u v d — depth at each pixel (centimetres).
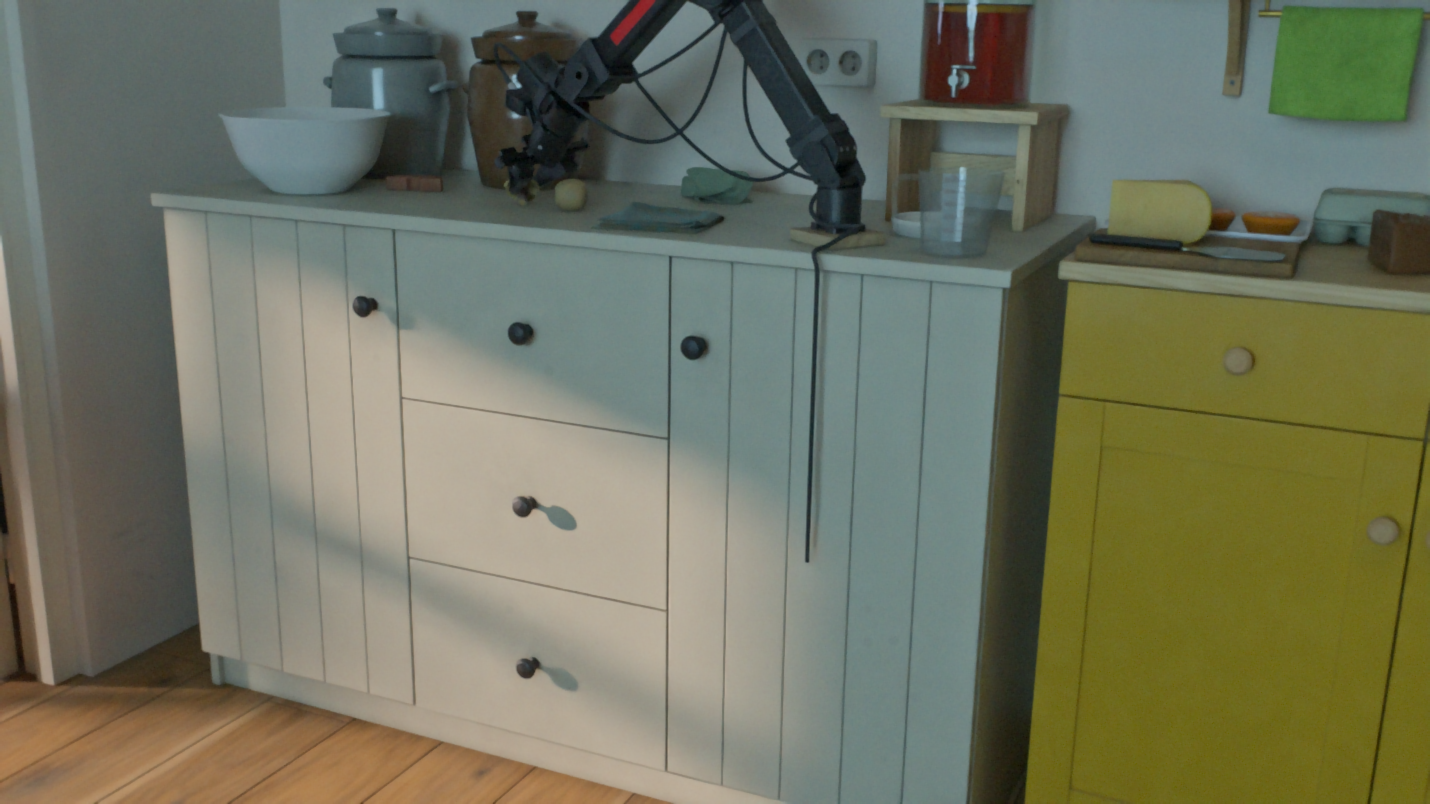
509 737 228.7
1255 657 183.1
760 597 198.9
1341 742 180.3
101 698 247.4
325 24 273.1
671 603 205.5
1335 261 182.7
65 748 230.7
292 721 240.7
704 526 200.0
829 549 192.5
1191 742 189.4
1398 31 183.6
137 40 246.4
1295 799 185.3
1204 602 184.2
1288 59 189.8
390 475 222.1
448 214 209.7
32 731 235.9
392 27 244.4
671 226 196.1
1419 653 173.7
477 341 209.0
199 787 220.1
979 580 184.3
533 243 200.9
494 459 212.8
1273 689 183.1
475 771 226.0
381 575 227.8
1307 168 206.2
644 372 198.2
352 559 229.6
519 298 204.1
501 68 216.1
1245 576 181.2
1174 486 182.3
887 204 209.9
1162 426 180.4
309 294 220.3
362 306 212.5
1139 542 186.0
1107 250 178.1
